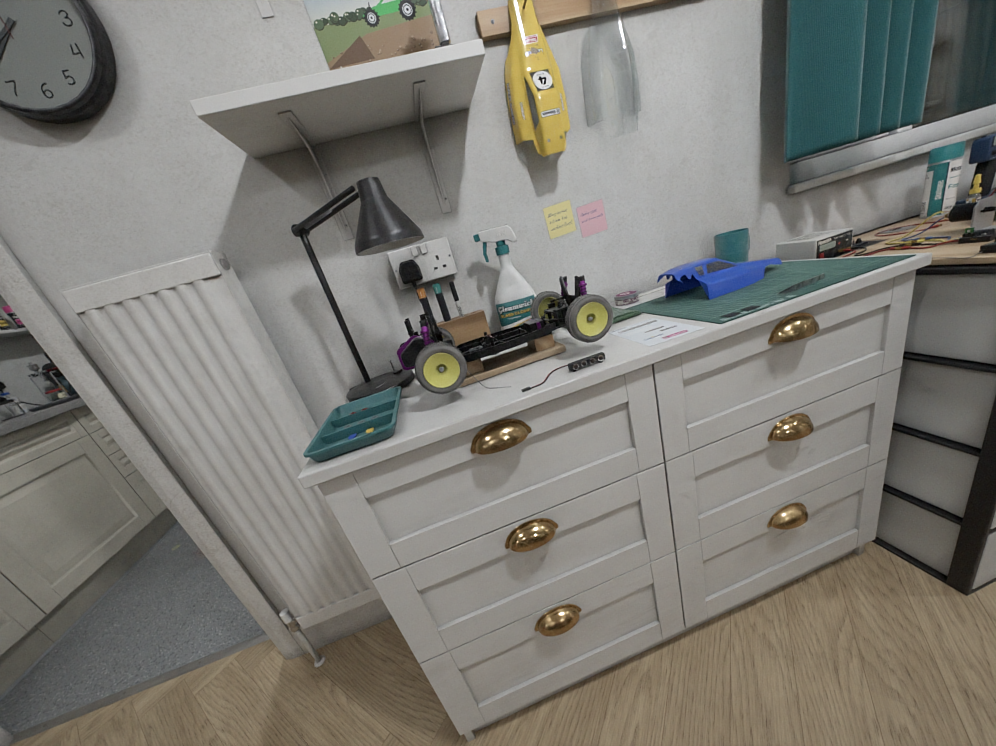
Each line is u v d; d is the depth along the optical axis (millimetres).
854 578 867
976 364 648
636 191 911
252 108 549
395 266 802
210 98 527
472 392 602
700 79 865
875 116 820
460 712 713
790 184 1062
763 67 891
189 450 768
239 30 653
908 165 1078
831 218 1071
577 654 755
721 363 599
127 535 1805
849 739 631
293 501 857
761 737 663
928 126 1111
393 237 568
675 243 979
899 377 713
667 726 713
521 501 590
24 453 1511
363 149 751
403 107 684
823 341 647
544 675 743
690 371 589
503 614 659
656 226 952
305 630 1066
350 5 677
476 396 579
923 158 1082
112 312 664
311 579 933
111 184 676
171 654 1236
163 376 717
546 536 595
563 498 609
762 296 645
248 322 723
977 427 677
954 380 686
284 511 859
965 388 675
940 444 729
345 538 920
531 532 593
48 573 1457
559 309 665
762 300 624
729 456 670
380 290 842
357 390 762
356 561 948
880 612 789
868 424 746
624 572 700
